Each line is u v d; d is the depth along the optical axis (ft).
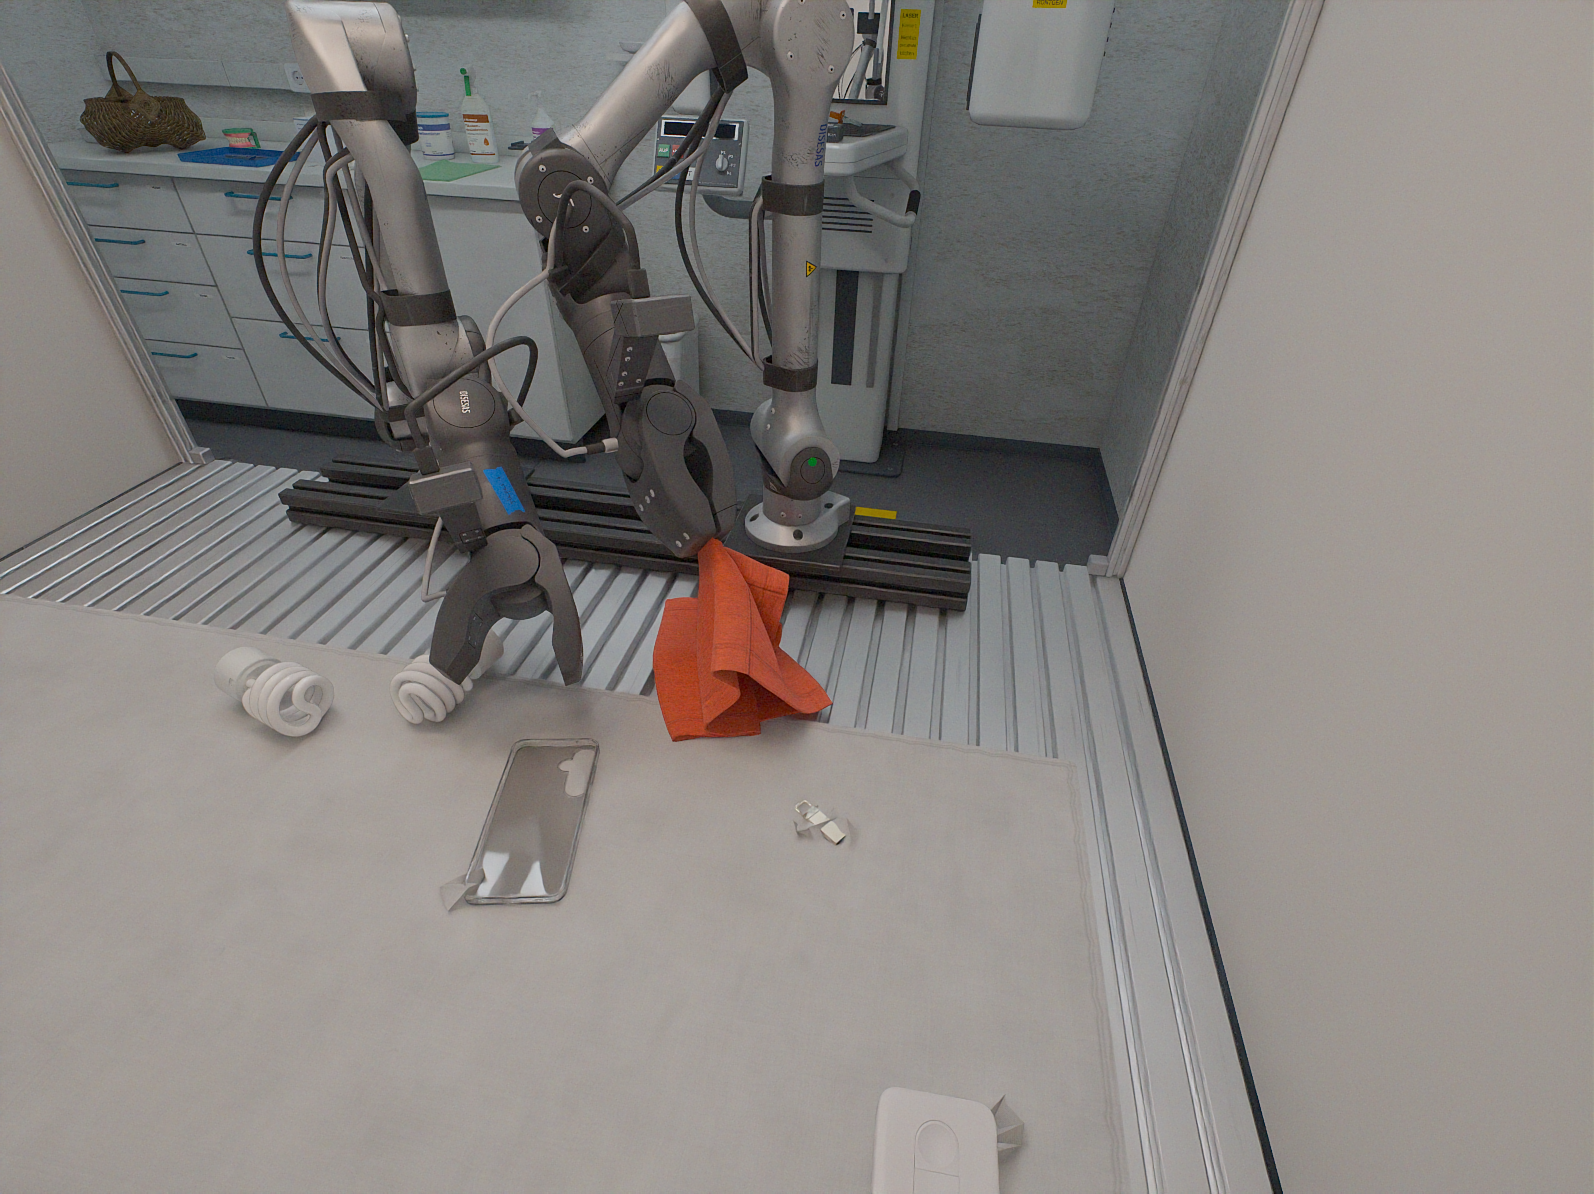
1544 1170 0.885
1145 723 2.311
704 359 9.551
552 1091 1.479
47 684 2.321
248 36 8.343
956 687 2.415
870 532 2.890
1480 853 1.037
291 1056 1.517
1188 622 2.195
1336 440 1.538
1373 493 1.389
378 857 1.876
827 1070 1.520
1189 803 2.018
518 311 7.808
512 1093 1.474
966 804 2.049
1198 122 7.070
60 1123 1.418
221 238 7.952
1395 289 1.408
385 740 2.177
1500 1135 0.948
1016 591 2.836
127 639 2.493
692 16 1.833
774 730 2.245
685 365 8.797
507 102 8.242
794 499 2.600
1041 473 9.125
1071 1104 1.484
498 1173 1.373
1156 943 1.753
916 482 8.866
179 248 8.112
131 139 7.783
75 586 2.715
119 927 1.719
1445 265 1.276
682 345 8.561
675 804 2.025
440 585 2.775
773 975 1.669
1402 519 1.297
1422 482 1.258
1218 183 6.286
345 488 3.054
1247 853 1.673
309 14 1.792
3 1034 1.537
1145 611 2.597
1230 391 2.117
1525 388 1.068
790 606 2.730
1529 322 1.077
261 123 8.815
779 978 1.664
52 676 2.349
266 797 2.010
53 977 1.629
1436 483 1.224
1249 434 1.955
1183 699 2.155
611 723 2.251
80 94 8.573
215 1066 1.500
